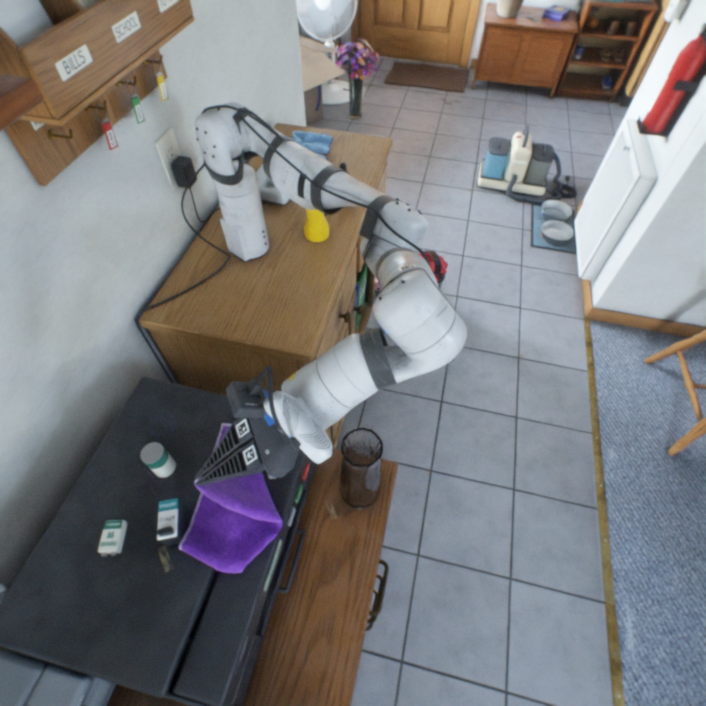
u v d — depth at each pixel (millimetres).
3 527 748
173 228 1056
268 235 1134
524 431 1764
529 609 1399
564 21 3139
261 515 658
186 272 1053
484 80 3446
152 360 1081
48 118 582
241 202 950
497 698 1267
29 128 640
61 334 787
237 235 1013
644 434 1760
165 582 622
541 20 3147
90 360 871
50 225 720
